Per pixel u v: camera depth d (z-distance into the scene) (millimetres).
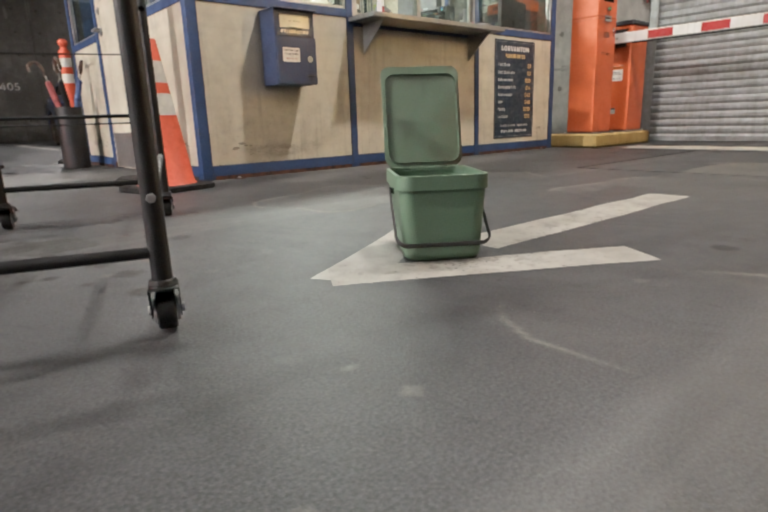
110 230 1692
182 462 513
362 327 834
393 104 1381
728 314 839
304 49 3160
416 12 3892
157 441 549
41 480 493
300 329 834
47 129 16411
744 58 5021
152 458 521
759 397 596
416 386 645
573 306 896
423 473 486
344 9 3485
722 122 5239
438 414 582
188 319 892
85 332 849
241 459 515
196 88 2965
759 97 4978
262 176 3266
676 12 5390
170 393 647
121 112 4011
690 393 609
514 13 4866
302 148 3459
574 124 5130
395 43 3802
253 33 3128
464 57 4263
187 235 1577
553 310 880
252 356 742
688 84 5417
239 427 570
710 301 899
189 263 1255
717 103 5248
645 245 1288
